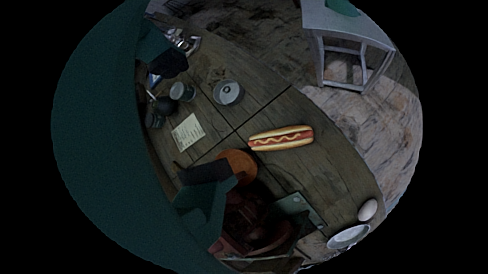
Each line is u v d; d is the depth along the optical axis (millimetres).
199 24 1965
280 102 375
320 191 303
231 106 447
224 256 151
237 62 446
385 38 197
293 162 349
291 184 344
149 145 643
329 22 332
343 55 971
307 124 338
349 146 282
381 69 412
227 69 463
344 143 289
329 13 320
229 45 468
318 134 323
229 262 330
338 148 296
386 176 711
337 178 286
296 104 354
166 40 62
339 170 288
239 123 431
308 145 334
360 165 260
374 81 579
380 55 735
